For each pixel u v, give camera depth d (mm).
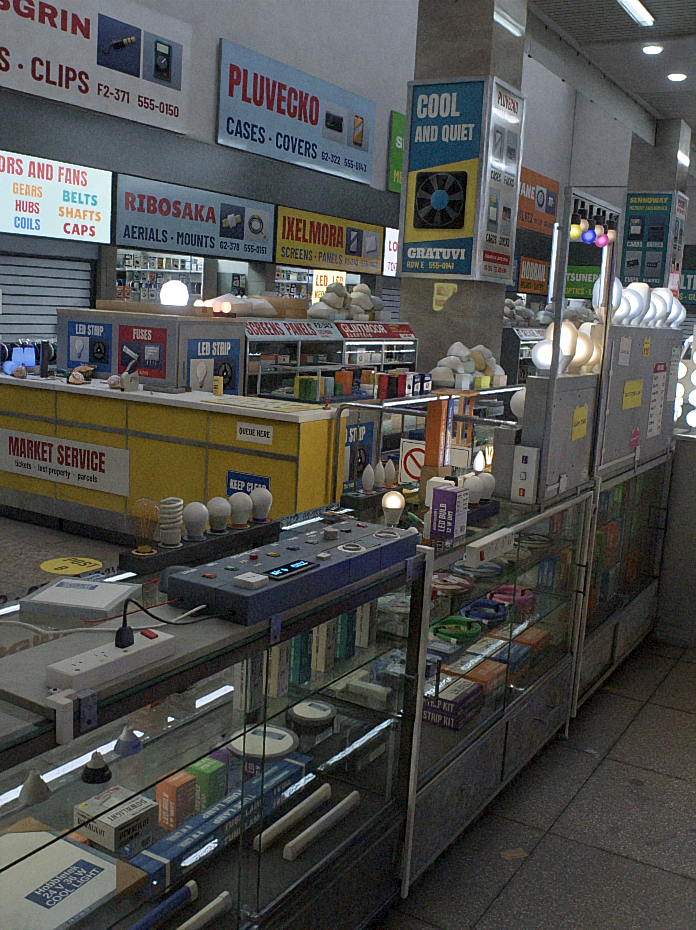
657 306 3850
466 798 2673
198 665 1526
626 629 4123
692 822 2919
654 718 3693
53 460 5947
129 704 1395
